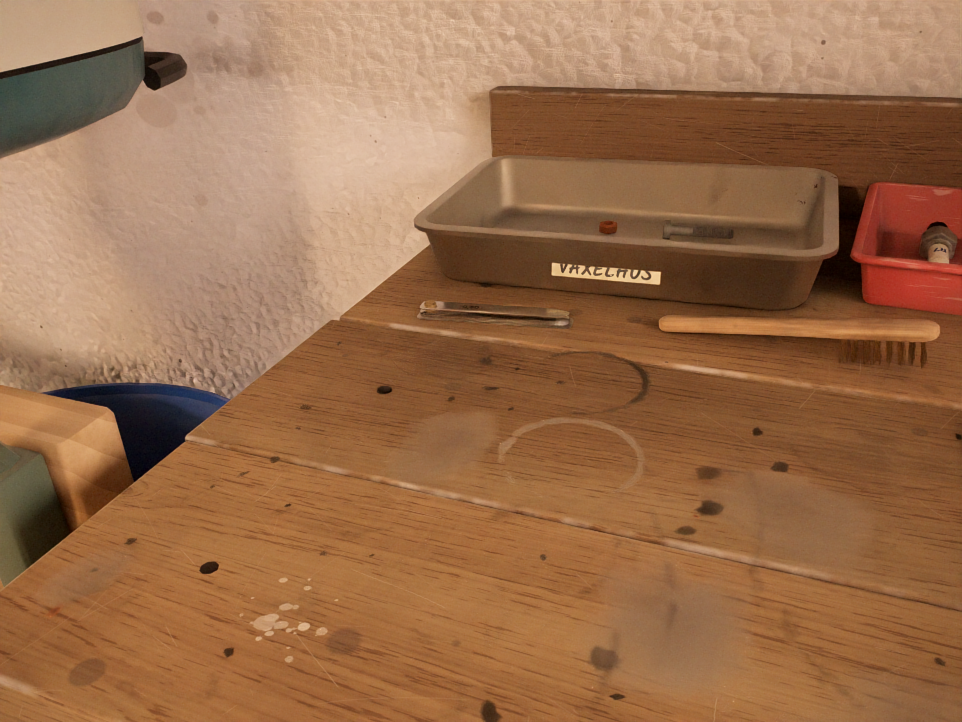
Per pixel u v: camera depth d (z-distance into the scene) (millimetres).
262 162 905
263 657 311
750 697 284
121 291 1079
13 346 1223
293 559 356
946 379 454
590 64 725
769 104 657
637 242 528
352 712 287
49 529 459
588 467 403
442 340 527
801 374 466
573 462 407
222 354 1059
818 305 540
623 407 448
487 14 740
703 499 378
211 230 975
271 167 903
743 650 302
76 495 462
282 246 947
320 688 297
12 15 589
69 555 366
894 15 625
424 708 287
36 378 1238
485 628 317
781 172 645
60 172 1029
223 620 328
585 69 729
